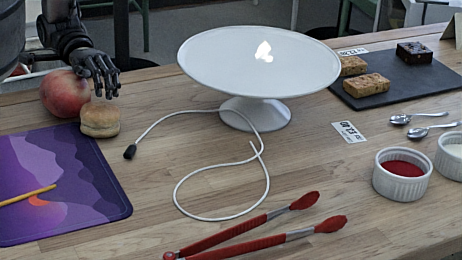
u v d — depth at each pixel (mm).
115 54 3181
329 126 1197
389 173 999
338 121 1214
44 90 1137
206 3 4161
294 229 951
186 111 1210
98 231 924
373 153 1129
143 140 1127
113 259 878
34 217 936
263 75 1115
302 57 1182
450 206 1013
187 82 1311
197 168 1066
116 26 3093
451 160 1058
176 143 1124
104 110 1111
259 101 1176
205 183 1033
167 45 3609
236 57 1168
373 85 1277
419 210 1001
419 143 1164
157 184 1025
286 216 975
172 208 977
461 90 1348
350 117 1228
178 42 3648
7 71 1527
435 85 1340
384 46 1511
